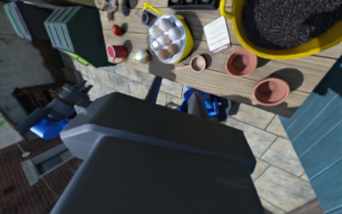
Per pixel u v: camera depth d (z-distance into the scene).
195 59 0.497
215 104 1.130
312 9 0.240
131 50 0.697
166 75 0.630
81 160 3.522
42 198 2.602
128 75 2.200
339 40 0.197
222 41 0.417
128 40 0.675
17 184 2.756
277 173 1.397
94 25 0.942
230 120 1.449
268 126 1.236
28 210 2.391
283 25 0.269
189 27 0.465
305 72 0.339
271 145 1.301
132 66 0.751
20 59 3.072
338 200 0.332
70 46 0.894
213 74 0.491
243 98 0.466
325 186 0.382
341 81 0.476
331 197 0.352
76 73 3.626
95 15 0.922
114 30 0.616
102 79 2.836
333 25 0.231
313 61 0.321
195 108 0.108
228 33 0.403
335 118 0.442
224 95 0.503
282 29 0.272
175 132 0.053
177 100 1.791
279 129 1.189
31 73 3.344
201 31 0.447
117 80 2.484
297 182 1.308
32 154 3.466
